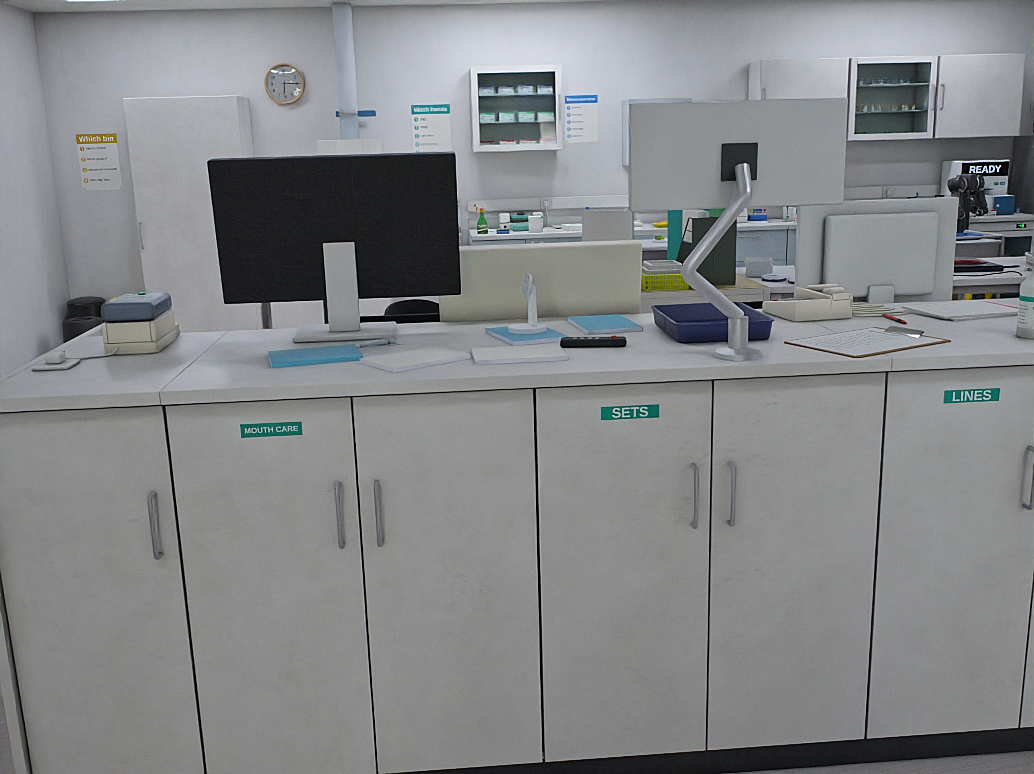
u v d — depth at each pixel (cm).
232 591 221.3
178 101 710.7
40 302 725.2
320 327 268.0
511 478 220.4
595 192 796.8
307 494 217.6
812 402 221.8
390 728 232.1
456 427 216.7
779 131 216.7
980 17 788.8
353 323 260.5
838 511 228.3
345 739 231.8
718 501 225.4
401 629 226.6
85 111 753.3
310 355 234.3
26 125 714.7
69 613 219.6
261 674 226.4
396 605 225.1
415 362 223.9
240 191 250.1
